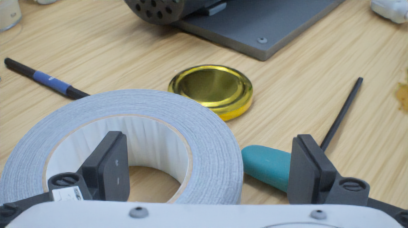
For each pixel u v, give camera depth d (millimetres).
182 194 174
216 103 283
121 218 79
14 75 341
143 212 80
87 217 79
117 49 371
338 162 247
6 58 352
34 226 74
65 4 475
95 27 413
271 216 81
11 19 425
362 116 284
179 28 401
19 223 75
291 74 331
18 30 421
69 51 372
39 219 77
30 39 400
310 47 369
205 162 190
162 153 232
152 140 228
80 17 438
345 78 326
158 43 378
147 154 239
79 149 218
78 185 110
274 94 308
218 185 178
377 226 76
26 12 464
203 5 371
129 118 220
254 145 239
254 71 335
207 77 310
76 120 217
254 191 231
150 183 237
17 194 173
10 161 191
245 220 79
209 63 346
